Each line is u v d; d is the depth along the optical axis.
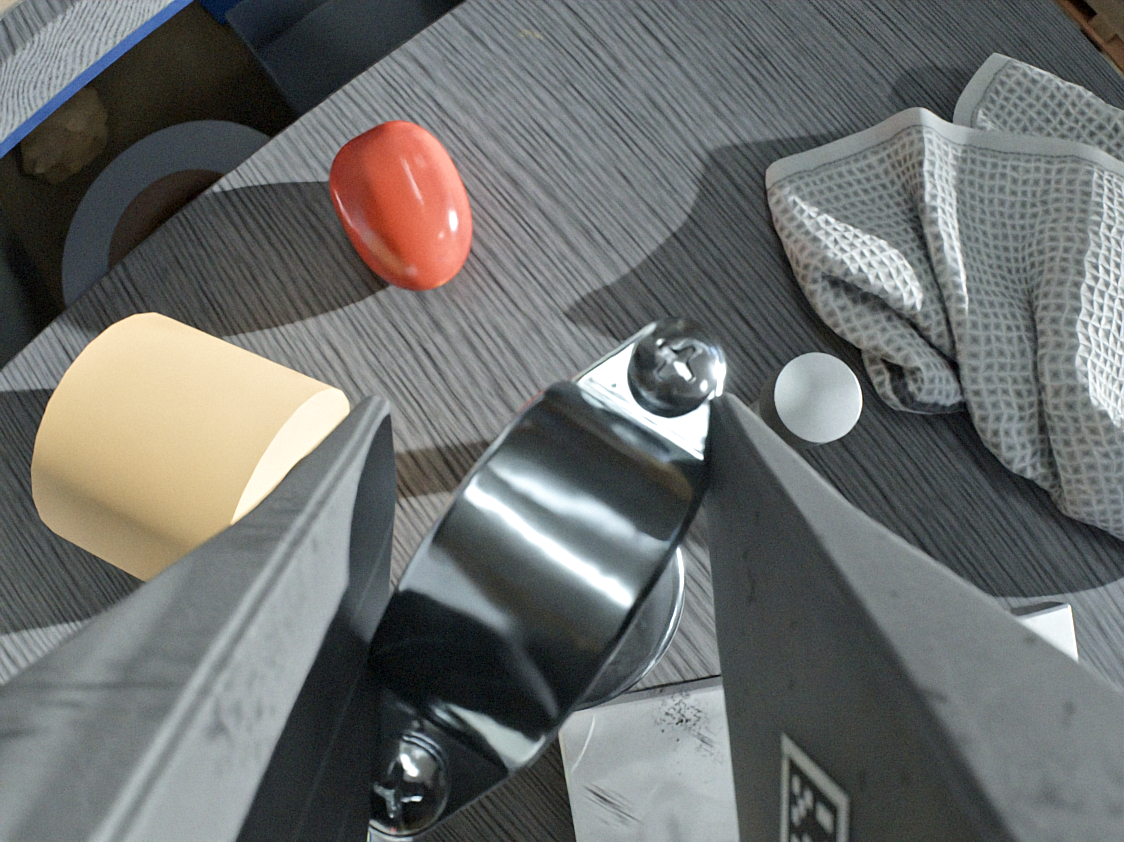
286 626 0.057
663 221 0.326
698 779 0.277
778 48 0.339
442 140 0.331
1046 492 0.310
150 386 0.229
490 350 0.318
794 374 0.250
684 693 0.283
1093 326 0.277
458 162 0.330
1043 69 0.340
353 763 0.073
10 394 0.314
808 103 0.335
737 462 0.078
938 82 0.337
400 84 0.335
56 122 0.895
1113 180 0.296
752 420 0.082
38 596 0.302
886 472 0.311
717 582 0.087
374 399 0.088
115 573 0.304
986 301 0.296
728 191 0.328
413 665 0.073
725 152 0.331
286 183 0.328
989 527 0.308
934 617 0.051
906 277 0.296
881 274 0.295
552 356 0.317
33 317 0.936
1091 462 0.274
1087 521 0.291
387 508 0.089
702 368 0.088
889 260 0.298
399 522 0.308
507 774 0.082
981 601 0.052
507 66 0.337
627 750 0.278
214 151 0.889
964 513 0.309
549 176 0.329
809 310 0.321
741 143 0.332
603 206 0.327
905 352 0.294
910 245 0.307
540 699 0.069
